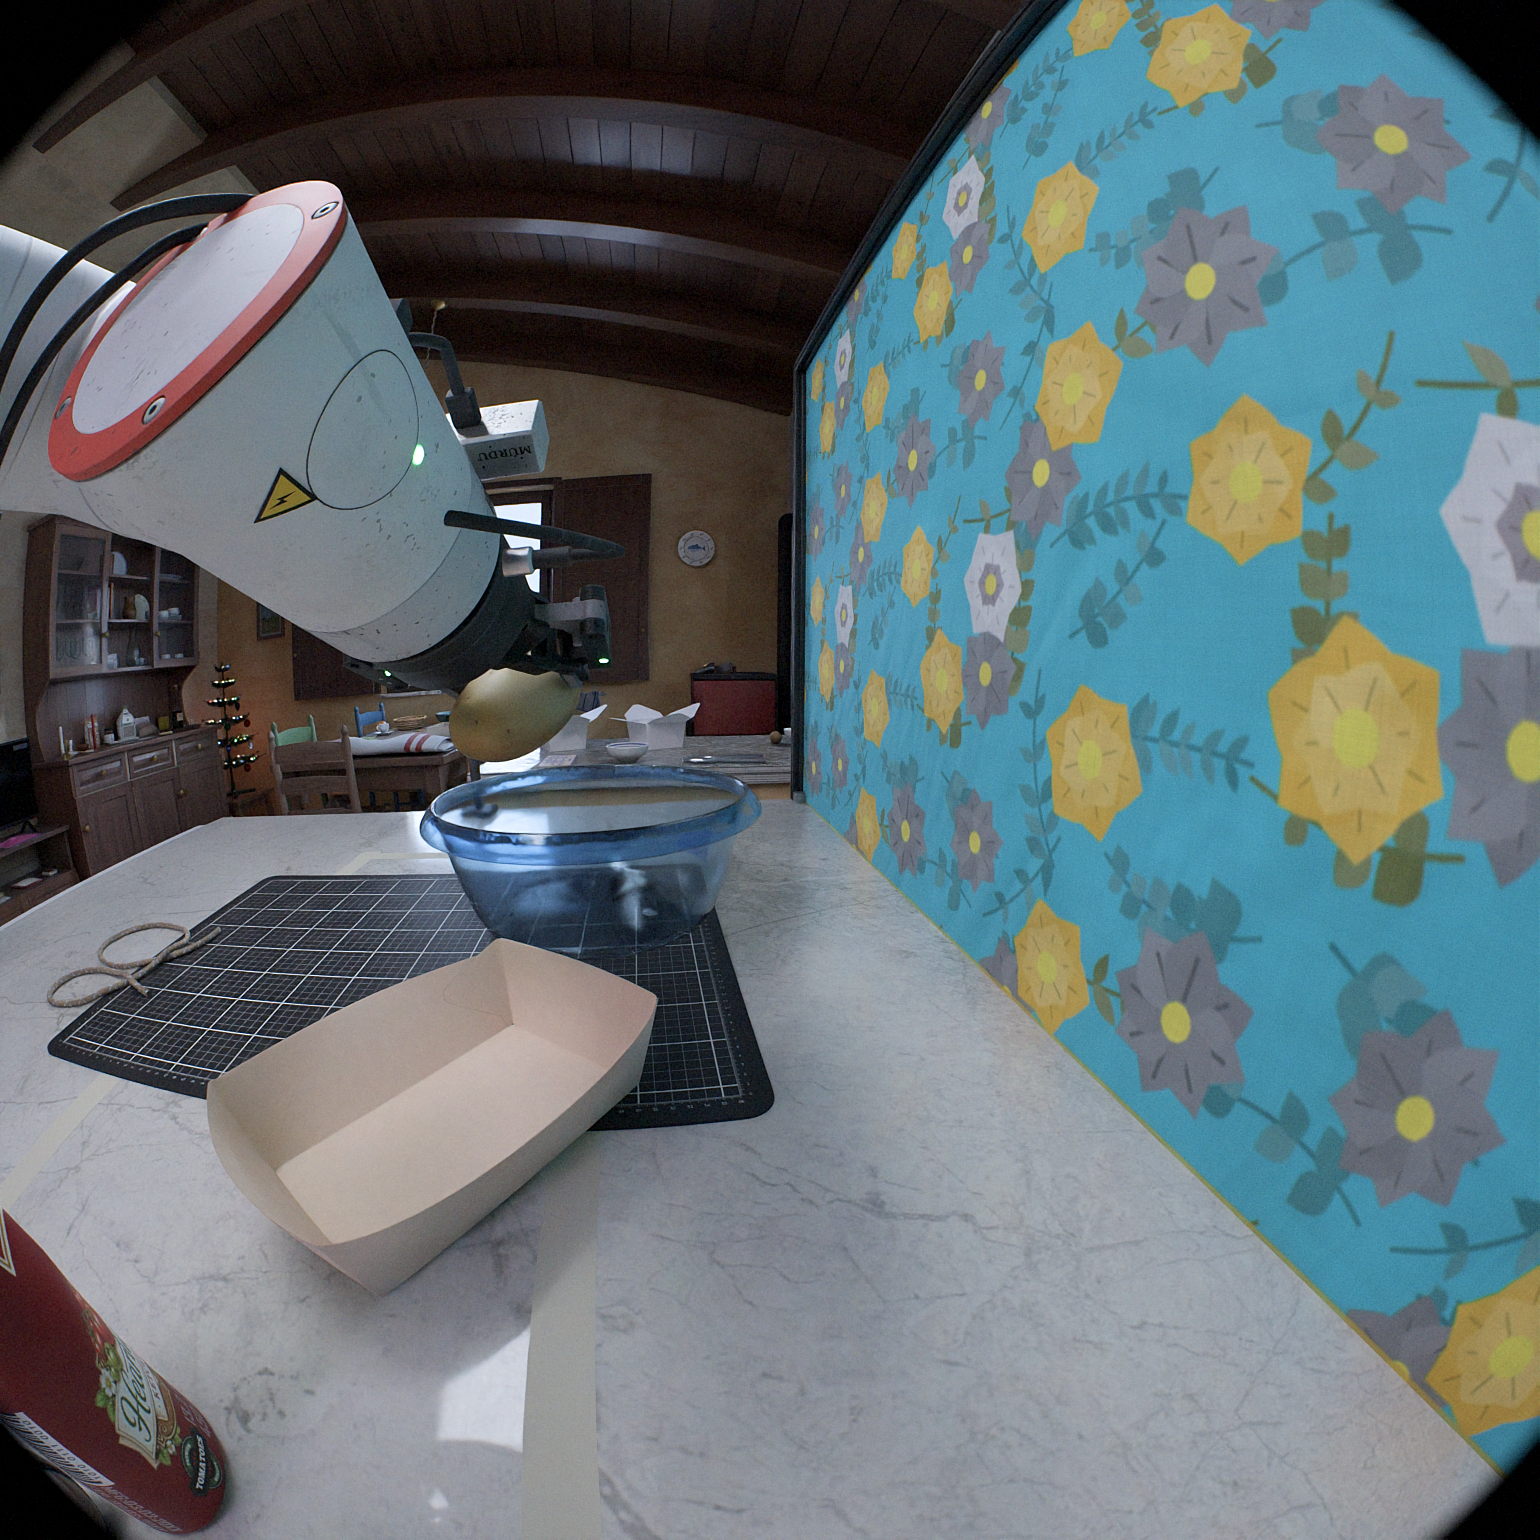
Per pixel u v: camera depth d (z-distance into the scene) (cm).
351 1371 11.9
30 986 24.9
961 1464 11.1
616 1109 31.2
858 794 79.4
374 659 17.6
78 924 38.6
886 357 59.0
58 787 146.2
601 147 133.2
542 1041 36.7
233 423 6.3
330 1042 27.2
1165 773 28.1
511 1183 22.7
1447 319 7.1
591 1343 16.5
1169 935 27.6
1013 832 43.5
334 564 11.5
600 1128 29.5
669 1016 41.3
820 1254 21.9
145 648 229.0
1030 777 41.1
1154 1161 24.8
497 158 132.5
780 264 187.7
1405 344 9.6
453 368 17.8
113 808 178.2
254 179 95.2
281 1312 13.1
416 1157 24.8
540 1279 19.3
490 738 32.1
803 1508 9.9
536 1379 14.3
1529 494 6.8
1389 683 14.8
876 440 65.0
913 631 59.8
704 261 212.8
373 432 9.7
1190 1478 7.5
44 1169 11.2
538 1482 9.8
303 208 5.4
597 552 20.6
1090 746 34.3
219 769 273.3
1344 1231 13.1
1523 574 8.0
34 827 130.9
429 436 12.0
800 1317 18.5
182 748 238.0
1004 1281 19.4
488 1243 20.7
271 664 320.3
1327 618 17.4
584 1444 11.9
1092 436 30.1
